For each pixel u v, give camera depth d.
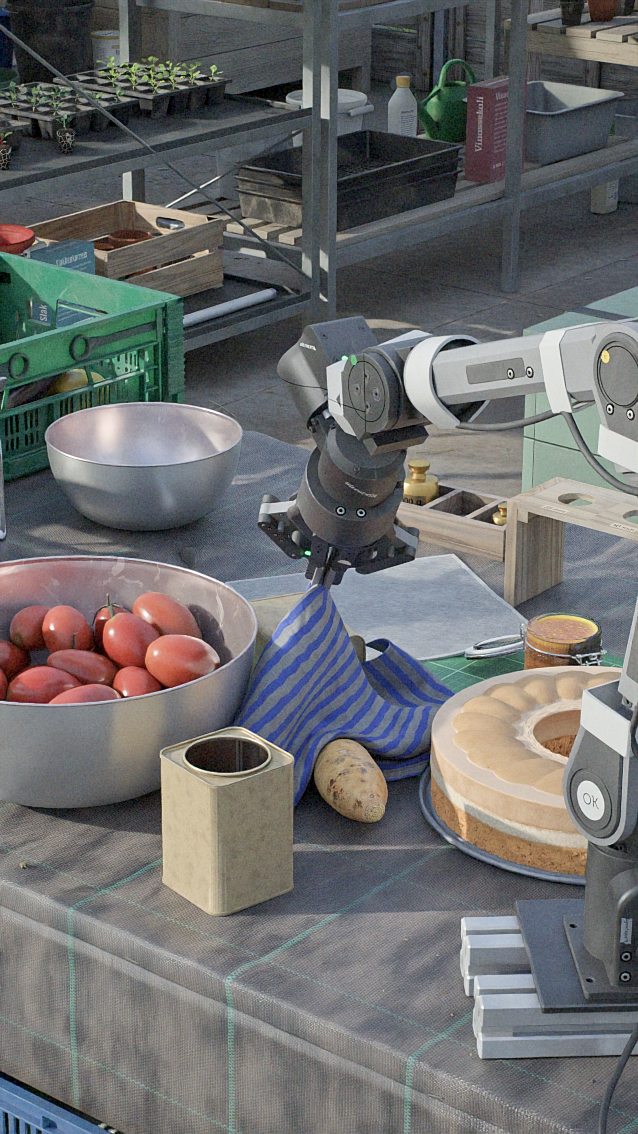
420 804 1.930
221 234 5.660
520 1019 1.599
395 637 2.239
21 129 5.076
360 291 6.274
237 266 6.495
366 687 2.018
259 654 2.086
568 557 2.440
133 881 1.827
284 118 5.398
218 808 1.748
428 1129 1.616
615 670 2.035
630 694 1.557
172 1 5.713
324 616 1.960
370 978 1.702
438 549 2.457
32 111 5.217
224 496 2.596
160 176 7.467
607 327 1.476
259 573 2.396
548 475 4.038
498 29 6.980
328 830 1.903
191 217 5.696
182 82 5.509
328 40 5.459
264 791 1.768
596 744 1.566
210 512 2.551
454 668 2.182
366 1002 1.674
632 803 1.560
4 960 1.852
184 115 5.437
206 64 7.999
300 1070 1.678
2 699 1.971
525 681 1.996
